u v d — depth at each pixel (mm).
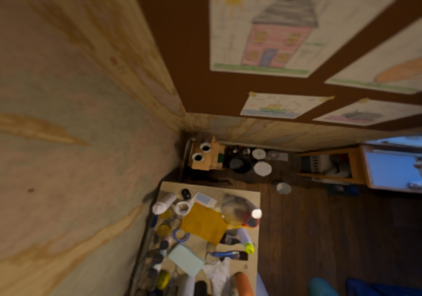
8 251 212
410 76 320
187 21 248
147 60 365
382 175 866
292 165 1641
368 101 440
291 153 1691
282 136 1032
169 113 776
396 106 452
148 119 575
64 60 240
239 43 280
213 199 787
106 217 424
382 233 1409
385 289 1208
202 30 262
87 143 314
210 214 763
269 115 641
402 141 880
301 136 975
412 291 1218
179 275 672
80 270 360
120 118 406
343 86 381
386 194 1541
